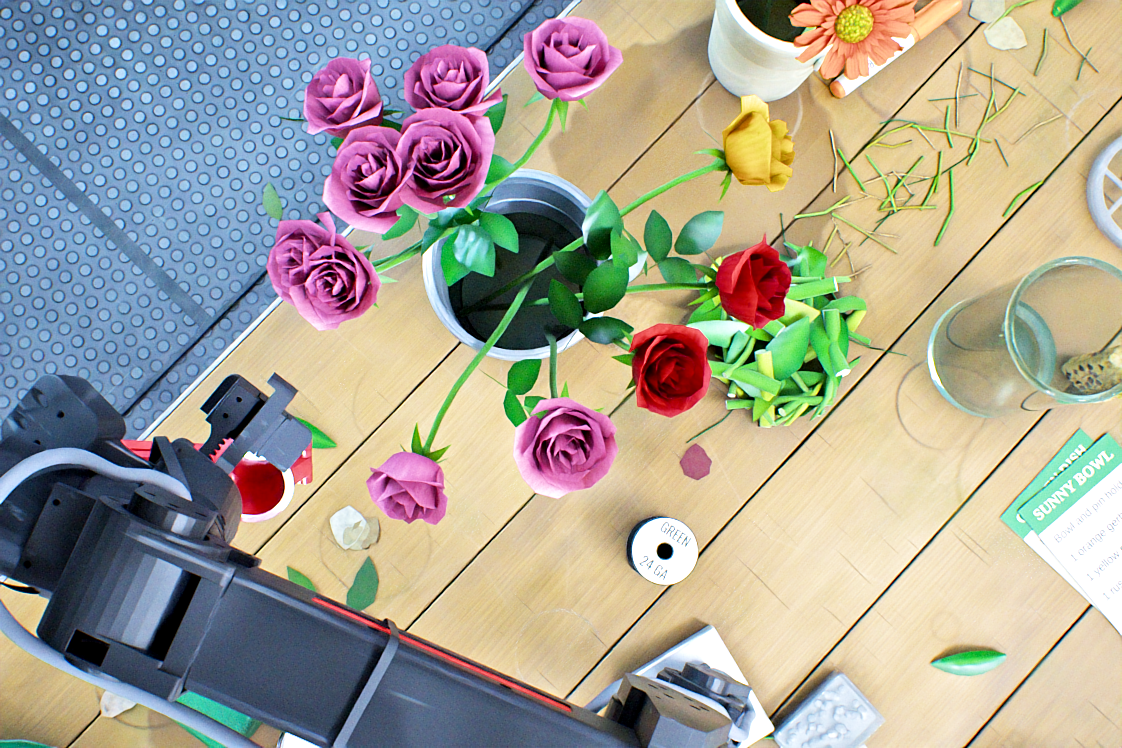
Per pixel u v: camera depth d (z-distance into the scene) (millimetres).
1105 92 1001
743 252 749
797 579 953
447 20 1919
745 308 746
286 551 946
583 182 982
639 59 994
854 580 954
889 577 955
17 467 520
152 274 1865
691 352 705
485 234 755
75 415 611
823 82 996
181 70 1900
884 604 953
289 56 1907
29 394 618
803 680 951
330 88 710
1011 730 945
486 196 775
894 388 971
